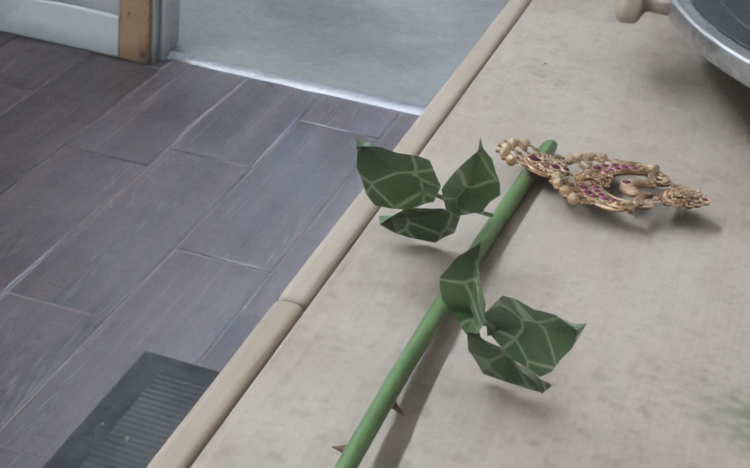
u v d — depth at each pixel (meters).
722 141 0.627
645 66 0.698
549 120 0.631
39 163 2.509
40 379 1.950
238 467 0.402
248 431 0.416
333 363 0.451
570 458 0.419
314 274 0.496
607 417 0.438
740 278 0.521
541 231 0.540
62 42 2.977
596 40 0.723
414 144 0.596
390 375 0.430
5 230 2.293
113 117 2.697
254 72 2.936
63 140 2.593
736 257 0.535
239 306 2.156
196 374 1.985
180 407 1.916
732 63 0.611
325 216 2.428
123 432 1.858
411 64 3.056
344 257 0.510
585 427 0.433
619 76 0.683
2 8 2.990
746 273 0.525
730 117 0.651
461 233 0.533
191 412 0.423
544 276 0.510
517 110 0.637
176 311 2.129
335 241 0.518
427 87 2.954
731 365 0.470
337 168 2.592
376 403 0.415
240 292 2.191
